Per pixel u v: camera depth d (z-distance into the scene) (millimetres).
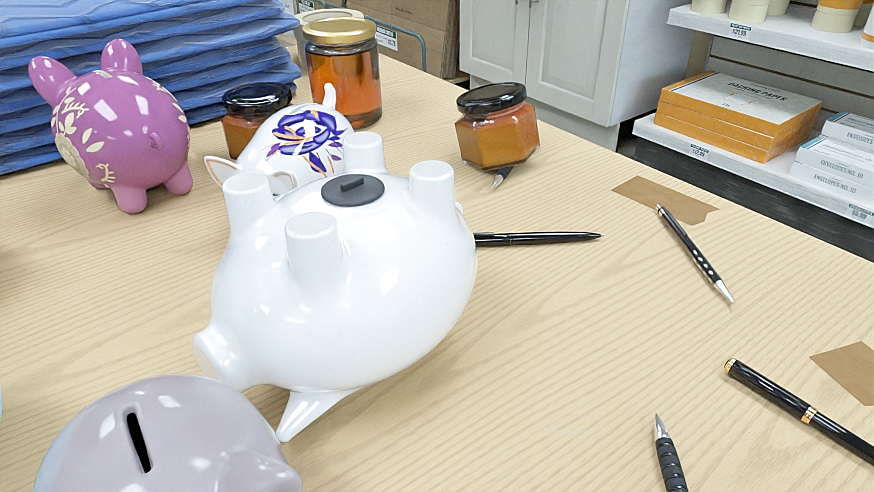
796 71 1930
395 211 329
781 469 320
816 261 479
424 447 336
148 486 200
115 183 528
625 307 435
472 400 365
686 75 2274
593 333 413
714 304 436
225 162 481
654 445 335
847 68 1807
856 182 1552
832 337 405
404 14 2841
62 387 377
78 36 633
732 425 345
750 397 363
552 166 626
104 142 499
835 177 1590
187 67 693
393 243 316
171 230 532
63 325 427
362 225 316
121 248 509
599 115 2113
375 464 328
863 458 321
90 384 379
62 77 530
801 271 468
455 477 320
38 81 518
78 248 510
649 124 2007
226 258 324
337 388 323
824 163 1602
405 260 315
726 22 1723
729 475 318
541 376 380
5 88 582
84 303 448
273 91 625
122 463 206
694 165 1956
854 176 1551
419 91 822
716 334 410
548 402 362
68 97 510
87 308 443
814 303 435
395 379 380
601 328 417
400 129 713
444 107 771
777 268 472
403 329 314
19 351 405
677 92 1893
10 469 327
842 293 444
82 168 520
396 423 351
